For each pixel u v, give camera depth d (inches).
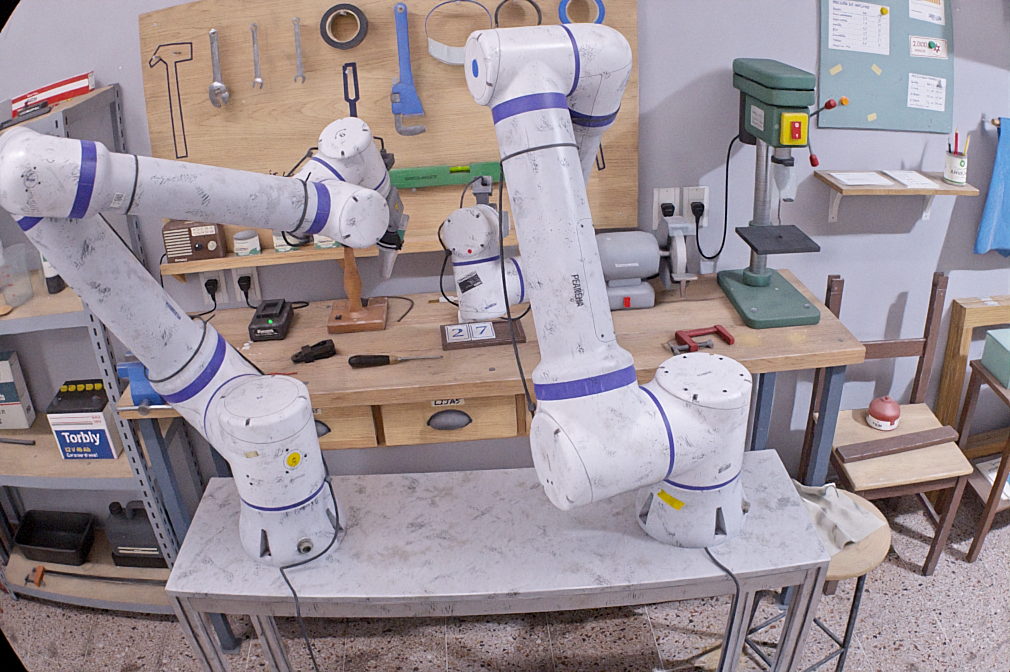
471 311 63.91
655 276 86.78
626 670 80.57
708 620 86.37
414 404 70.50
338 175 54.03
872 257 89.09
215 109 74.39
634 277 79.47
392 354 73.61
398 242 65.59
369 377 69.83
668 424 46.43
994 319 90.70
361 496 57.27
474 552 51.44
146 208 40.42
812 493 69.28
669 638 84.39
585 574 49.06
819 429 76.37
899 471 80.69
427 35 71.94
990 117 81.77
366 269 84.80
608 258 77.68
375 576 49.49
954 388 93.83
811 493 69.29
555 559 50.50
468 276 63.25
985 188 86.05
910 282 91.05
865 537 63.55
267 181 45.74
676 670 79.92
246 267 83.11
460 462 96.77
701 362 50.45
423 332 77.51
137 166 39.20
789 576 48.74
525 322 78.54
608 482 45.36
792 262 88.55
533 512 55.01
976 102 80.85
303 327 79.78
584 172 55.27
